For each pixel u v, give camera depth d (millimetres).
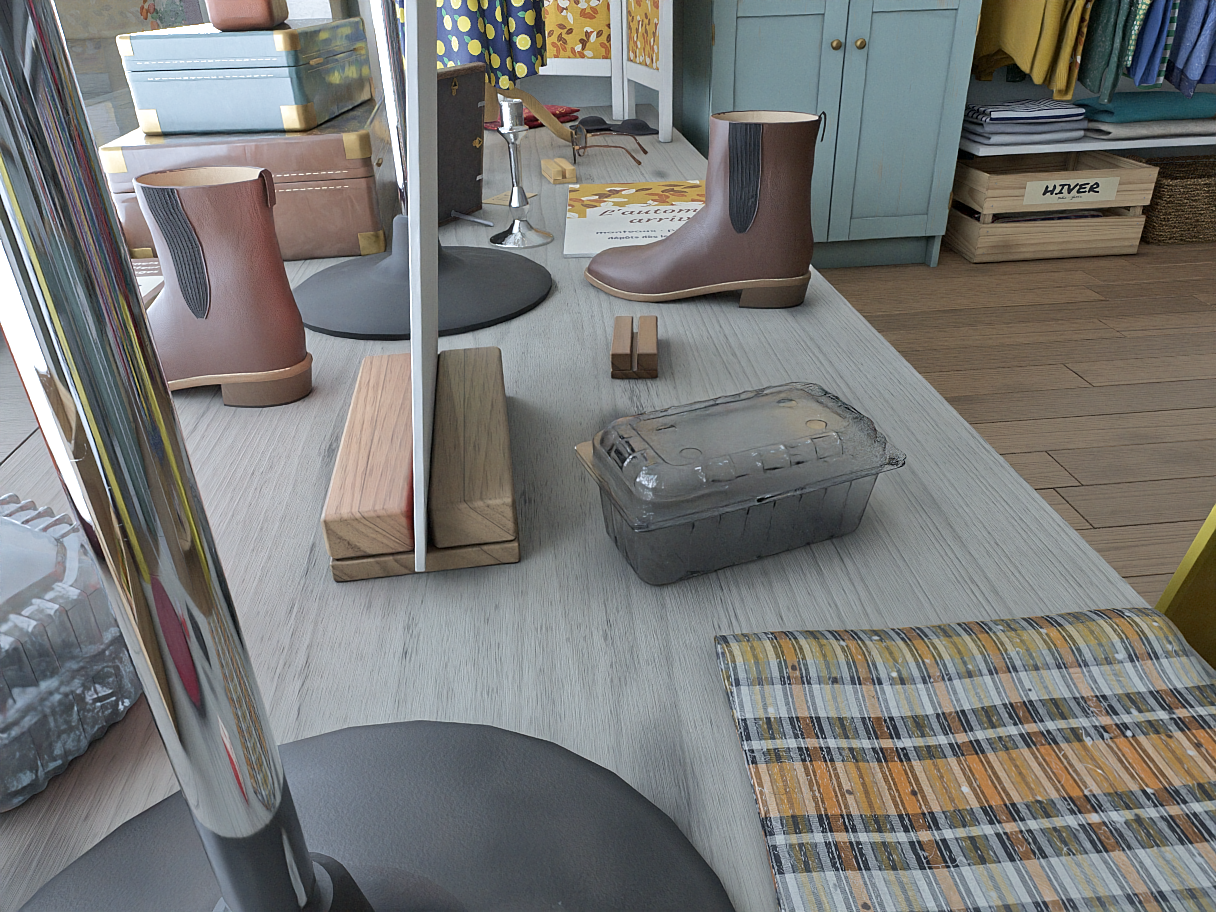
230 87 1124
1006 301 2117
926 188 2249
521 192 1205
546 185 1554
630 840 364
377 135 1261
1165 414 1581
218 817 223
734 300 996
